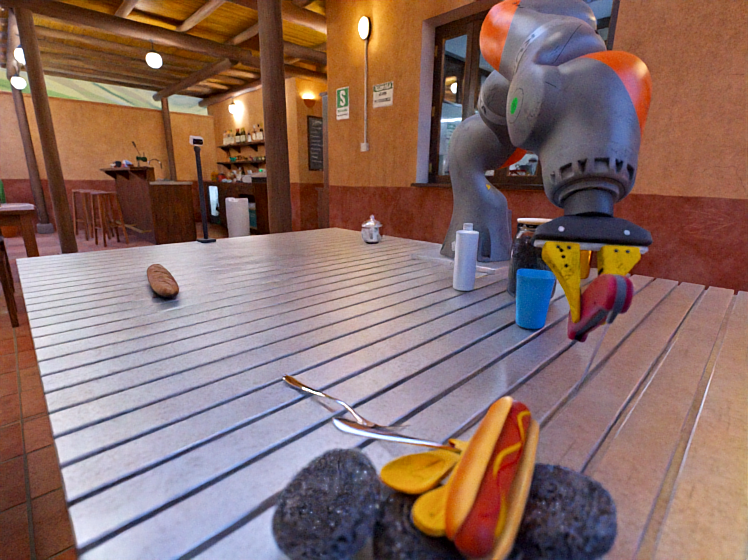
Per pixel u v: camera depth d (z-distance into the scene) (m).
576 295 0.413
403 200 3.542
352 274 1.054
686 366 0.548
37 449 1.395
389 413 0.429
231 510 0.301
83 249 5.196
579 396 0.468
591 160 0.423
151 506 0.304
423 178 3.467
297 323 0.692
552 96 0.447
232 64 5.224
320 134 6.402
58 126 6.587
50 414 0.427
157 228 5.553
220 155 8.351
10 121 6.172
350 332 0.658
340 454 0.298
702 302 0.845
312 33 4.736
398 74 3.340
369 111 3.667
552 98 0.448
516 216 2.777
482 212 1.155
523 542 0.253
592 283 0.382
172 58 5.552
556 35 0.555
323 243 1.557
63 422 0.406
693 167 2.024
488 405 0.449
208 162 8.423
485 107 0.953
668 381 0.506
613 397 0.467
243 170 7.682
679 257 2.130
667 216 2.138
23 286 0.901
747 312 0.783
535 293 0.652
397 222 3.643
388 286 0.940
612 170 0.418
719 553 0.271
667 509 0.309
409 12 3.151
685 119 2.015
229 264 1.157
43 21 4.467
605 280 0.341
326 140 4.445
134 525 0.295
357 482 0.267
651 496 0.320
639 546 0.282
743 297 0.886
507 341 0.626
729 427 0.412
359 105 3.752
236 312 0.745
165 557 0.263
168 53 5.547
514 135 0.505
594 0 5.484
